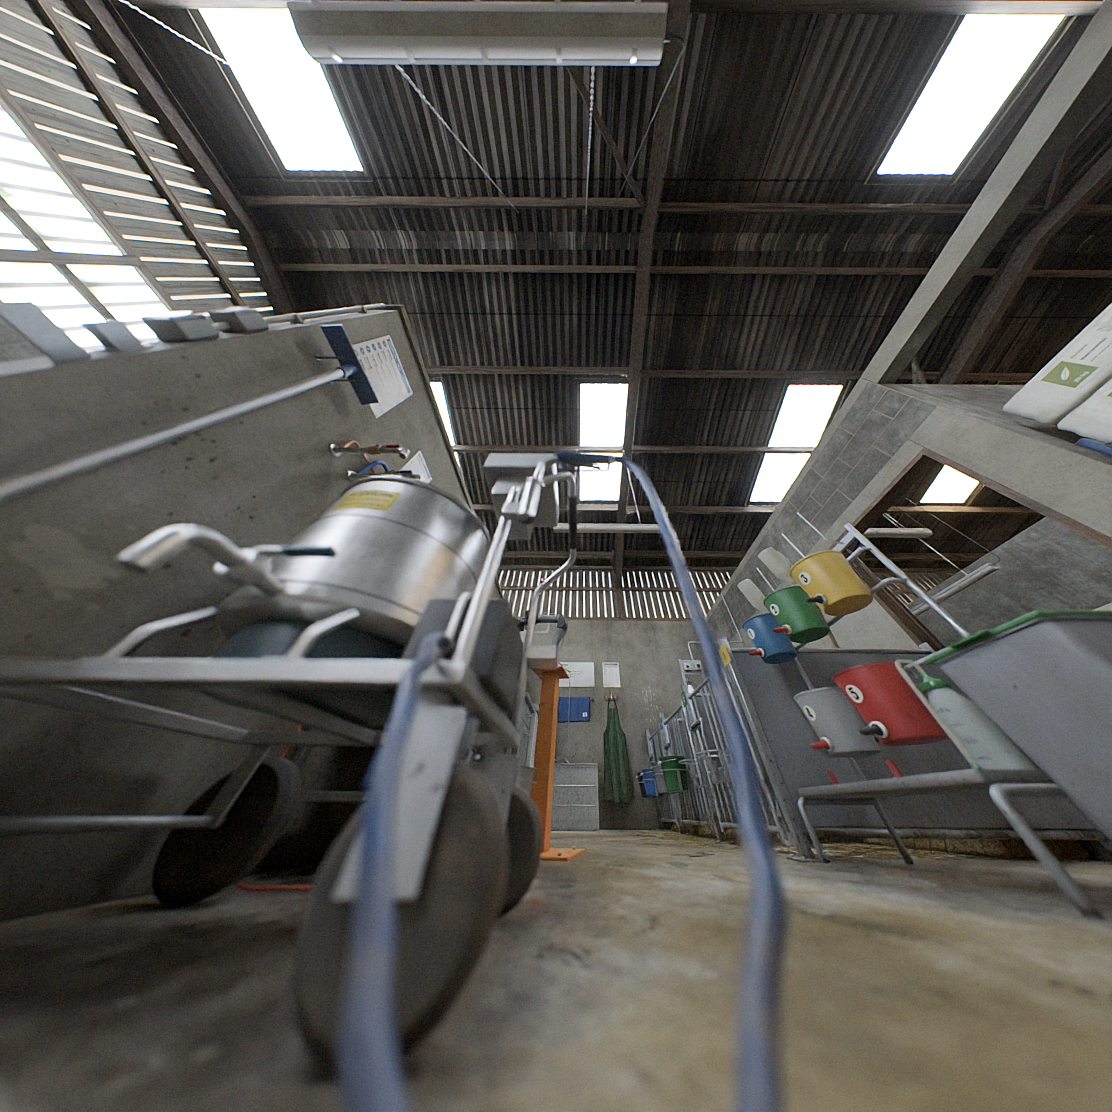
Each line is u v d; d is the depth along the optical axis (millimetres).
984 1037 258
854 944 442
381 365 1419
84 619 575
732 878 890
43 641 531
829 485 2757
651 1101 198
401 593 606
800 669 1768
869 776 1455
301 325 1023
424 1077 214
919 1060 233
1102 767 589
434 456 1945
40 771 529
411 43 1092
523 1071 220
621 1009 291
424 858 278
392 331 1504
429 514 768
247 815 672
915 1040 254
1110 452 1387
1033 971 369
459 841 292
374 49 1106
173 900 585
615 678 4779
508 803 615
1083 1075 221
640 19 1054
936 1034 261
